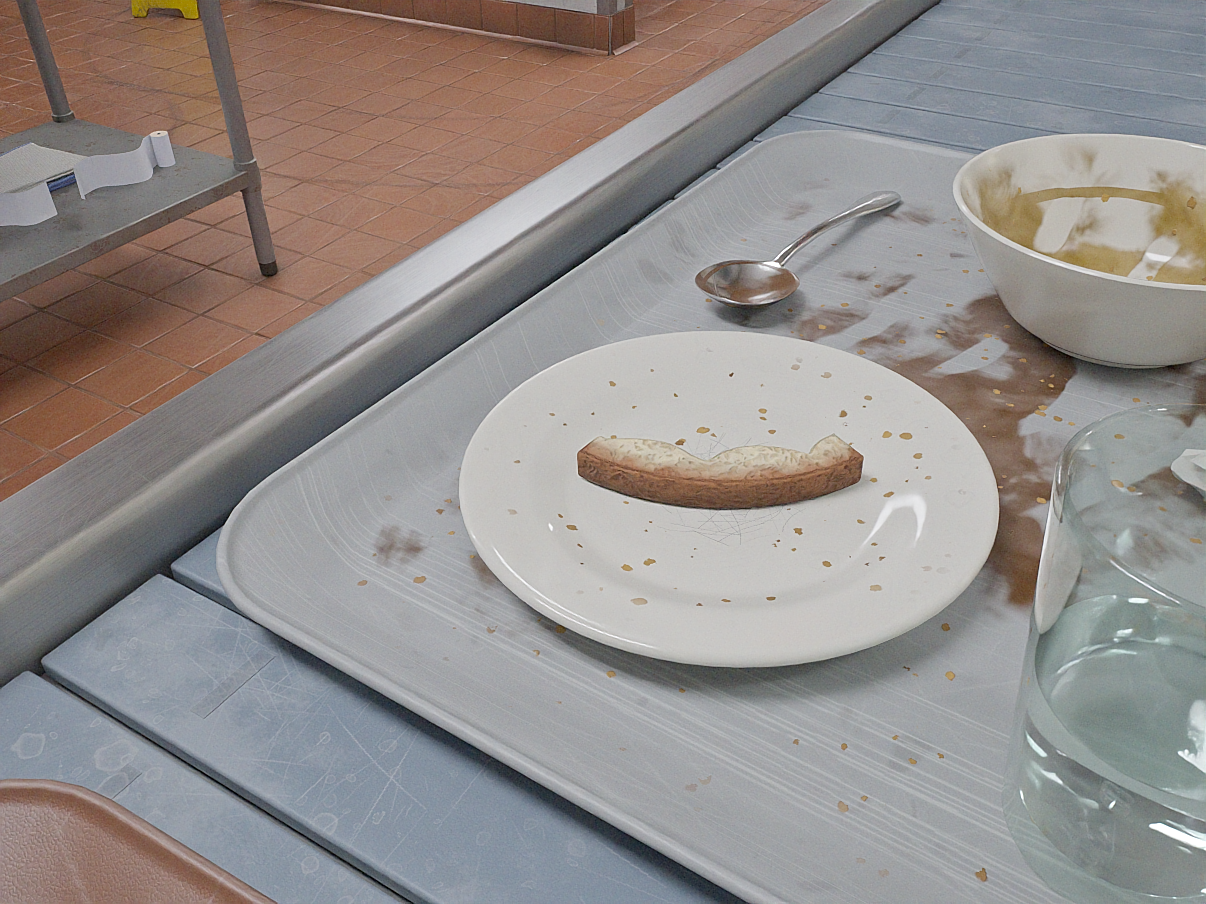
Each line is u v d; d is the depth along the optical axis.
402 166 3.025
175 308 2.394
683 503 0.370
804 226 0.565
